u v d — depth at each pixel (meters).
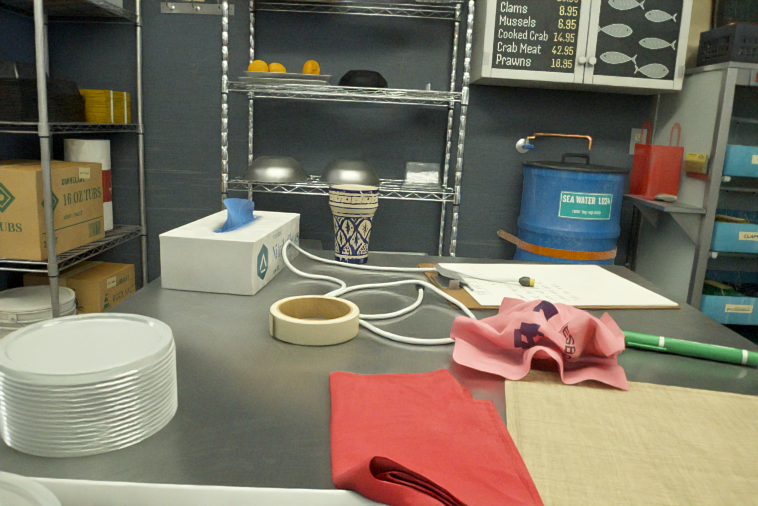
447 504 0.282
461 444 0.377
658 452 0.390
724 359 0.558
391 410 0.420
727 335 0.645
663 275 2.278
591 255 2.140
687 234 2.016
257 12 2.370
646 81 2.102
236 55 2.408
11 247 1.836
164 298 0.678
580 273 0.891
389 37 2.385
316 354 0.537
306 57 2.407
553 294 0.764
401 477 0.288
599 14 2.060
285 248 0.822
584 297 0.757
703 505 0.332
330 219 2.552
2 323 1.906
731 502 0.335
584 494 0.340
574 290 0.789
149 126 2.476
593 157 2.477
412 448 0.370
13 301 1.975
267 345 0.552
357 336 0.589
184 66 2.421
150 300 0.667
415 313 0.673
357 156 2.492
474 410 0.414
